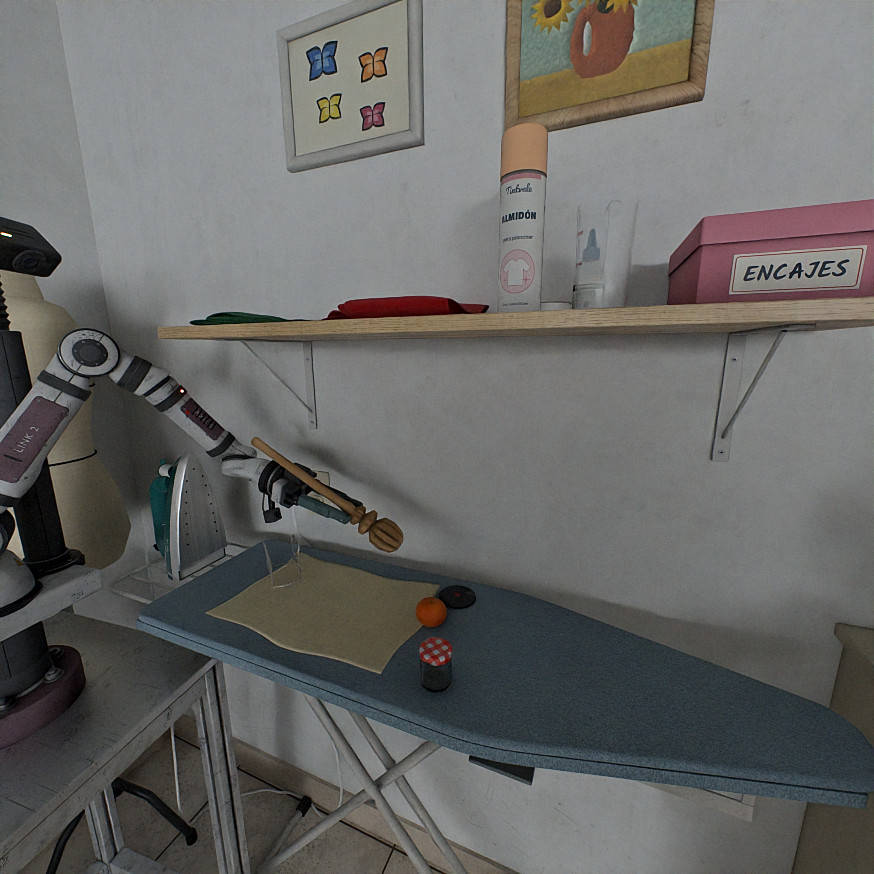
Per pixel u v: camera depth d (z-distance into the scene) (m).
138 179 1.024
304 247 0.878
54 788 0.521
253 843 1.124
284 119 0.814
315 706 0.785
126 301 1.129
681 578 0.715
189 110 0.924
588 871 0.907
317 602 0.762
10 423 0.574
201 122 0.918
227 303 0.991
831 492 0.611
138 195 1.034
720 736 0.493
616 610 0.770
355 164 0.798
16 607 0.586
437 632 0.679
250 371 1.004
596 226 0.661
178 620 0.715
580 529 0.766
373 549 0.964
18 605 0.590
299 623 0.704
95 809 0.933
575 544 0.776
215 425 0.741
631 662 0.611
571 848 0.913
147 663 0.729
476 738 0.497
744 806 0.471
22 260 0.588
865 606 0.622
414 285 0.799
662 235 0.630
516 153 0.483
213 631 0.686
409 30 0.696
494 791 0.965
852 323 0.410
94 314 1.139
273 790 1.254
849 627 0.624
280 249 0.902
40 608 0.614
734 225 0.416
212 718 0.747
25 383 0.642
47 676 0.632
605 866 0.888
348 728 1.117
